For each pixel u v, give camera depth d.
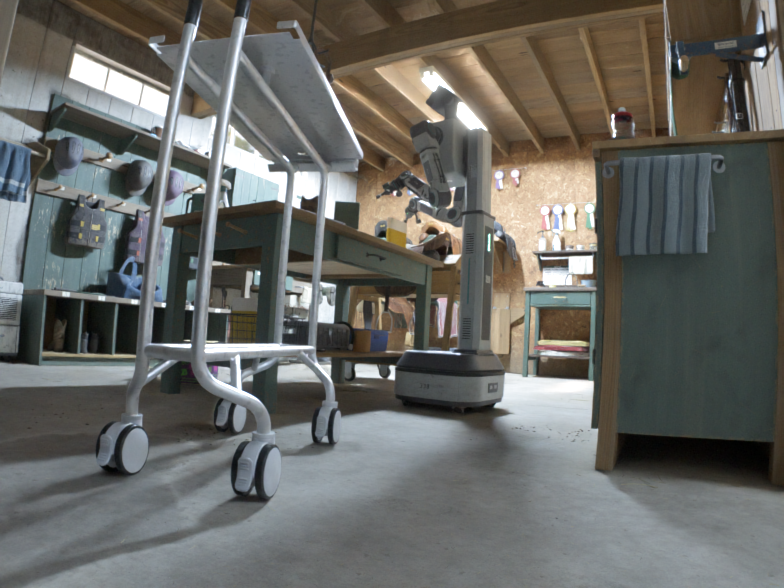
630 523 0.780
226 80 0.872
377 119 5.080
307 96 1.197
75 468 0.893
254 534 0.700
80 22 3.126
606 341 1.198
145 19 3.196
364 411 2.067
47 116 2.986
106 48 3.329
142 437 0.934
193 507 0.782
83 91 3.203
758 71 1.238
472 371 2.107
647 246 1.096
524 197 5.291
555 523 0.798
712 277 1.083
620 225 1.134
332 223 2.103
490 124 4.879
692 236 1.040
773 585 0.533
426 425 1.796
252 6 3.086
